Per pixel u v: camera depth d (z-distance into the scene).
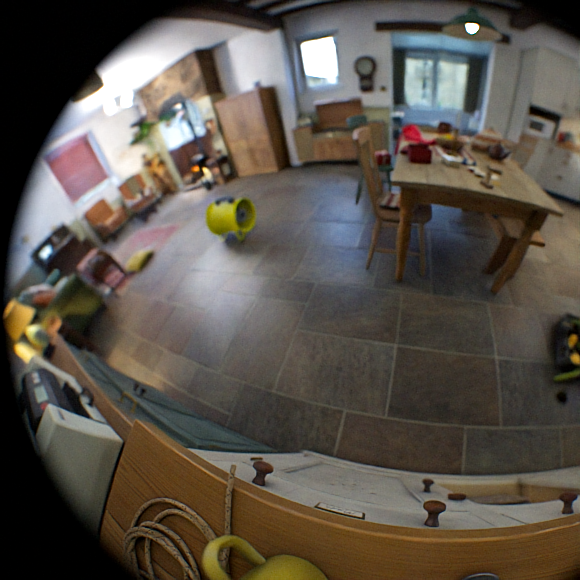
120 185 2.811
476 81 2.988
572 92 1.309
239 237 1.945
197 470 0.159
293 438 0.932
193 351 1.253
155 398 0.666
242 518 0.134
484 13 1.051
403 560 0.110
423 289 1.457
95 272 1.367
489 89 1.969
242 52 1.906
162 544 0.092
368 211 2.158
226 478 0.164
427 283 1.489
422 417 0.962
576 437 0.736
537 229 0.900
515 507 0.251
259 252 1.853
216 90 2.346
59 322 0.851
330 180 2.812
